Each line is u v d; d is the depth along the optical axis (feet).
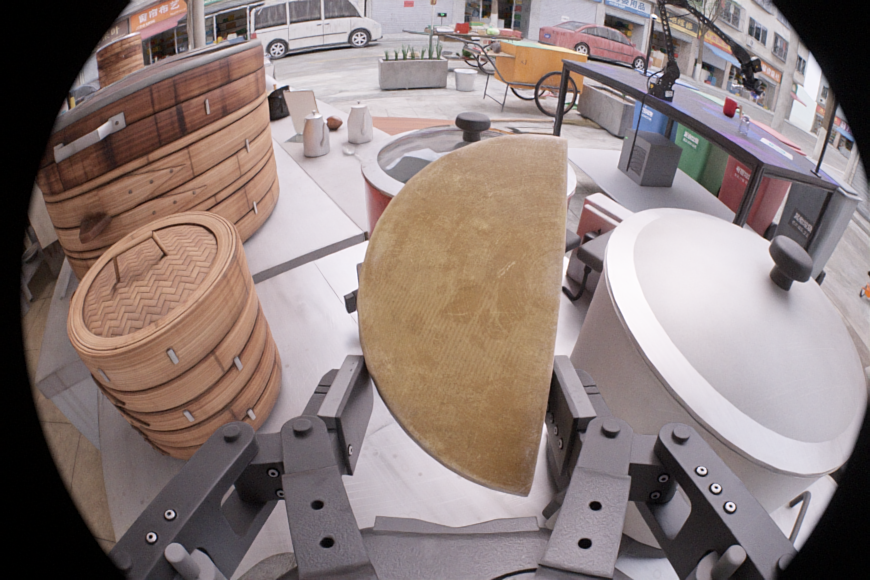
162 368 0.748
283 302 1.647
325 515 0.186
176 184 1.399
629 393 0.665
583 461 0.249
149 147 1.198
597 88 13.521
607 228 1.533
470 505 1.045
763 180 6.325
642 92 4.991
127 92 0.982
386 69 14.477
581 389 0.343
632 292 0.708
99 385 0.732
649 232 0.858
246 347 1.028
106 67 5.990
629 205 6.445
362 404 0.387
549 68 12.157
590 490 0.203
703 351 0.568
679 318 0.626
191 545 0.170
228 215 1.751
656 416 0.599
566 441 0.319
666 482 0.255
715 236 0.791
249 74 1.592
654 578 0.814
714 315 0.595
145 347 0.690
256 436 0.290
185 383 0.820
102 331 0.704
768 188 6.372
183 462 1.014
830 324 0.567
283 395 1.289
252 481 0.262
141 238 0.826
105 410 1.073
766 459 0.424
